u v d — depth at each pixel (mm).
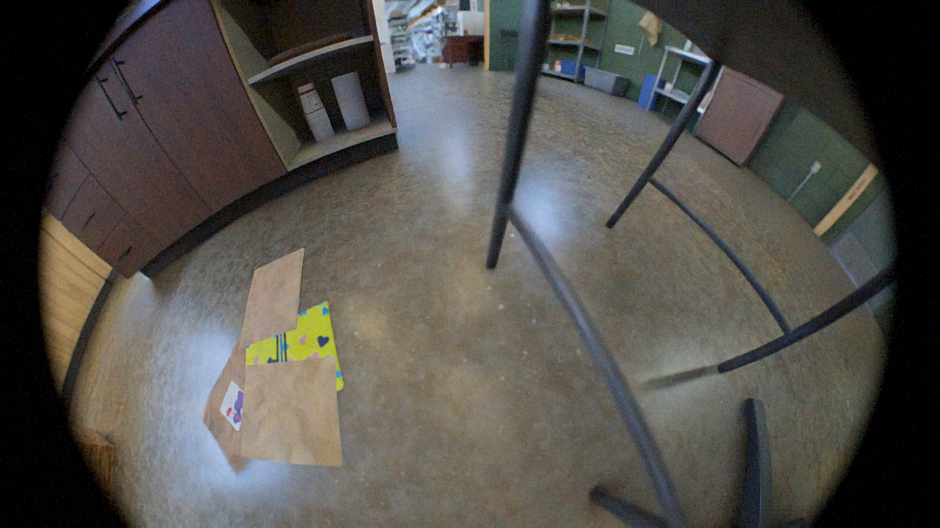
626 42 1587
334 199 605
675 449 196
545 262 212
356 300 390
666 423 226
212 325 343
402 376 308
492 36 2453
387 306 382
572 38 1978
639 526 89
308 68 624
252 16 263
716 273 389
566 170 655
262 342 327
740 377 230
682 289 371
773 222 554
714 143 1119
